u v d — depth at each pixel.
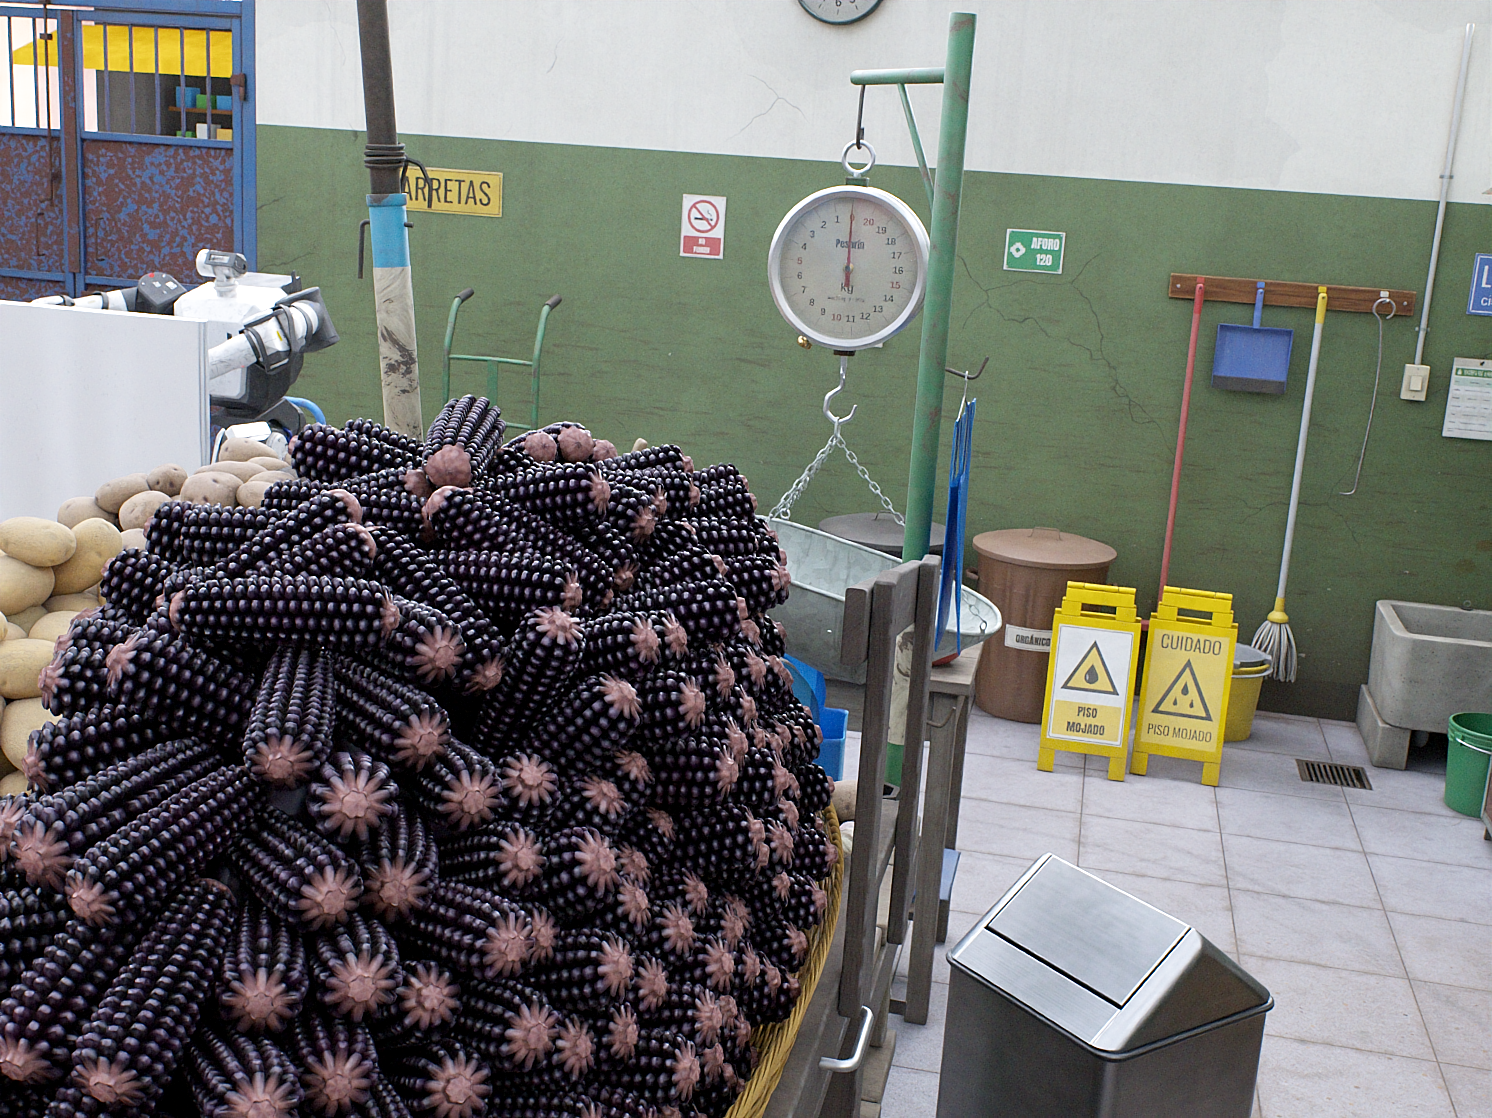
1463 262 5.618
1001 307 5.972
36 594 1.679
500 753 1.027
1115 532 6.059
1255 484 5.918
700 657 1.112
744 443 6.281
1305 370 5.799
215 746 0.944
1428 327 5.685
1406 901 4.536
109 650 0.975
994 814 4.958
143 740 0.909
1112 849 4.758
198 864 0.814
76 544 1.724
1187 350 5.868
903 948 4.080
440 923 0.869
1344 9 5.528
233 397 4.427
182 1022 0.753
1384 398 5.764
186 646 0.927
